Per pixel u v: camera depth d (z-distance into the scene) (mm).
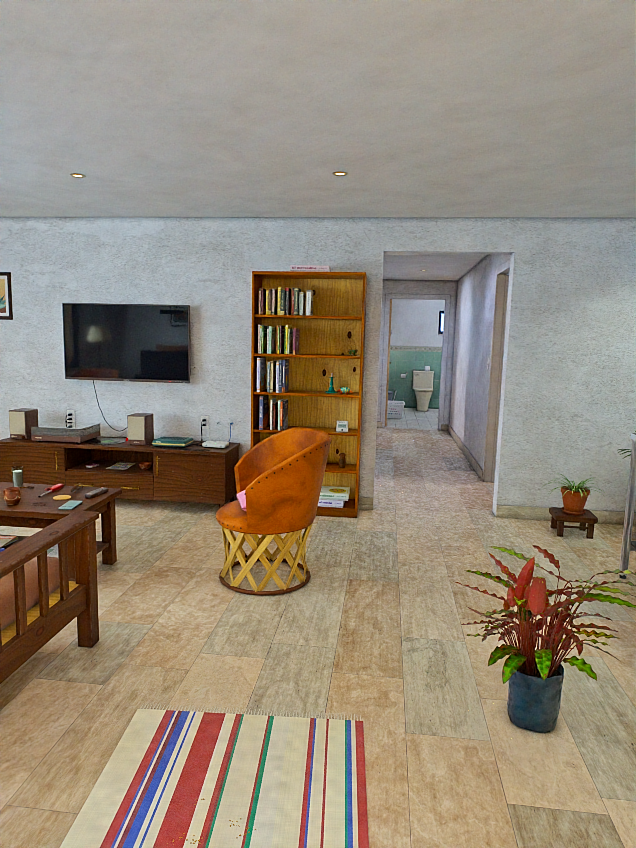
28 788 1842
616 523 4732
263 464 3710
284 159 3183
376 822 1745
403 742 2096
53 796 1812
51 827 1699
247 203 4252
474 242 4573
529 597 2130
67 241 4957
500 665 2613
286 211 4487
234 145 2971
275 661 2600
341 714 2244
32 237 4988
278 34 1873
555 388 4655
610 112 2432
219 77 2195
